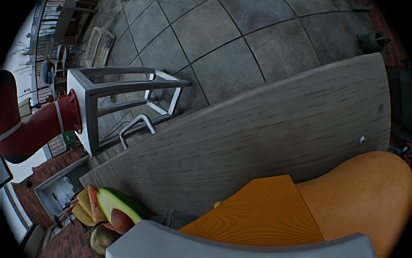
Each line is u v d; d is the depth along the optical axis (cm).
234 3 58.3
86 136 36.1
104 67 47.7
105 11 88.4
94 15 96.3
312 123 5.2
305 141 5.6
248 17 60.7
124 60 107.9
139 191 14.0
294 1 41.8
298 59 61.1
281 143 6.2
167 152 9.3
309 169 6.0
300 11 44.2
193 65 88.2
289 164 6.4
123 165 13.1
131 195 15.9
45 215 91.2
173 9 72.2
